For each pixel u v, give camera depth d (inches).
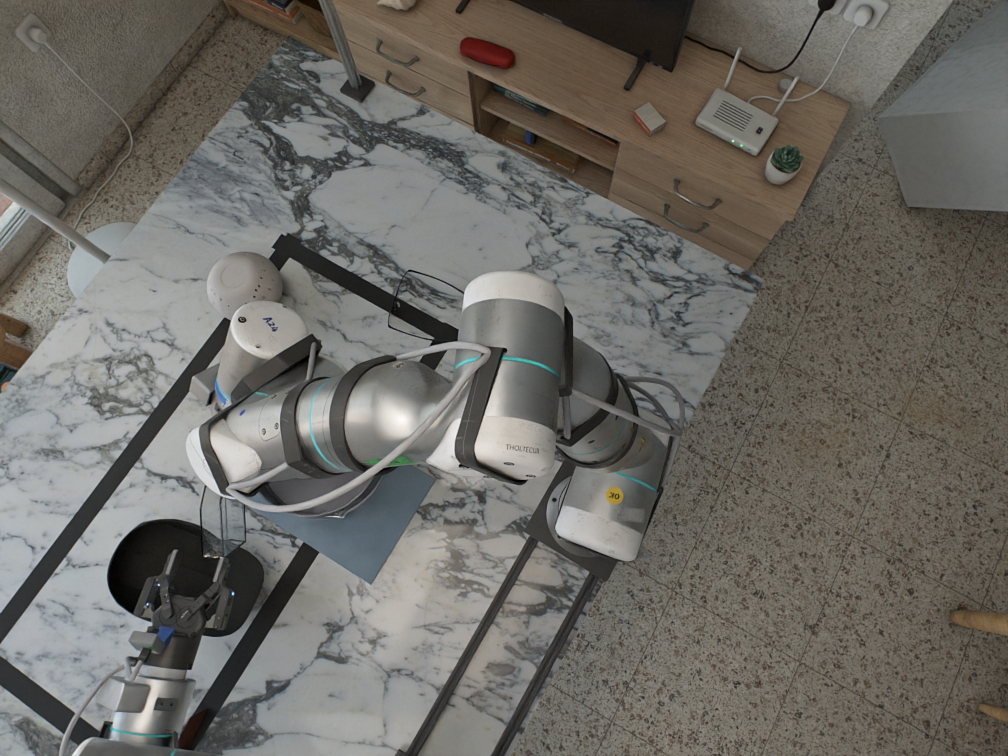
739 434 83.51
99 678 50.04
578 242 58.80
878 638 77.13
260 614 51.06
